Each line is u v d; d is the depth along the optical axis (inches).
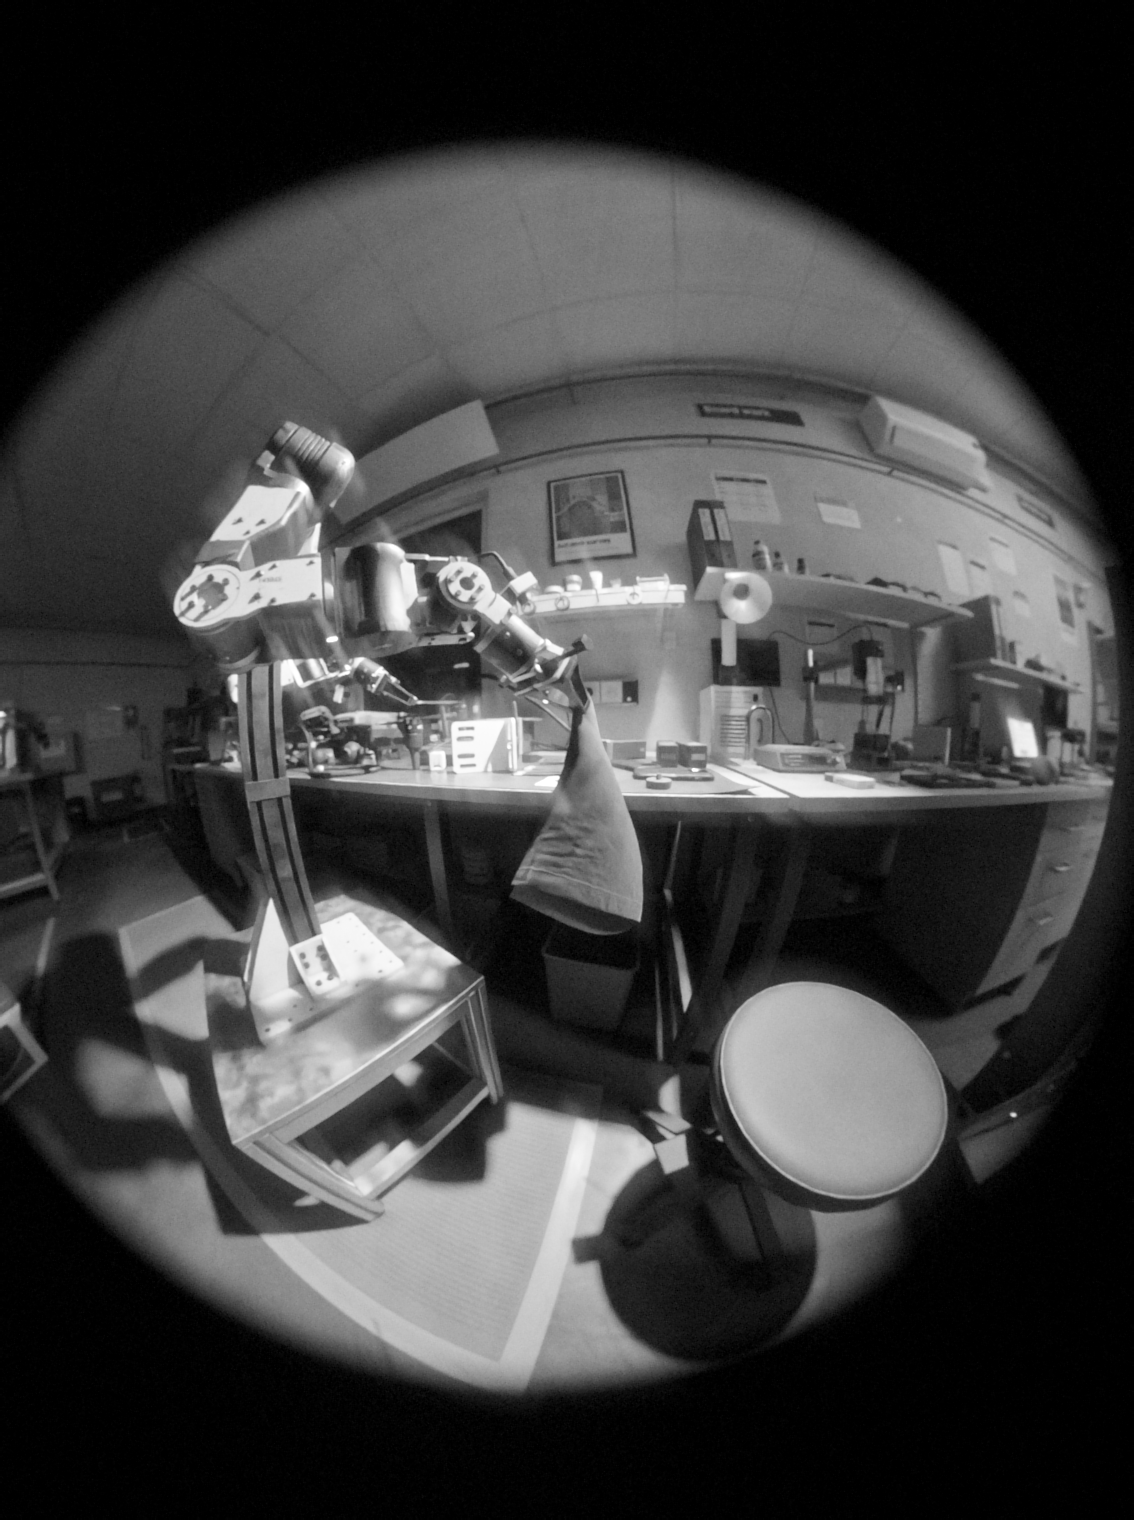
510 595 11.33
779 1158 3.34
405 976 15.16
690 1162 5.80
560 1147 13.13
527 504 44.55
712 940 17.85
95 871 32.58
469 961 31.77
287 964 12.07
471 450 41.01
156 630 90.15
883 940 24.57
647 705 44.05
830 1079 5.33
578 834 12.21
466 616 9.85
